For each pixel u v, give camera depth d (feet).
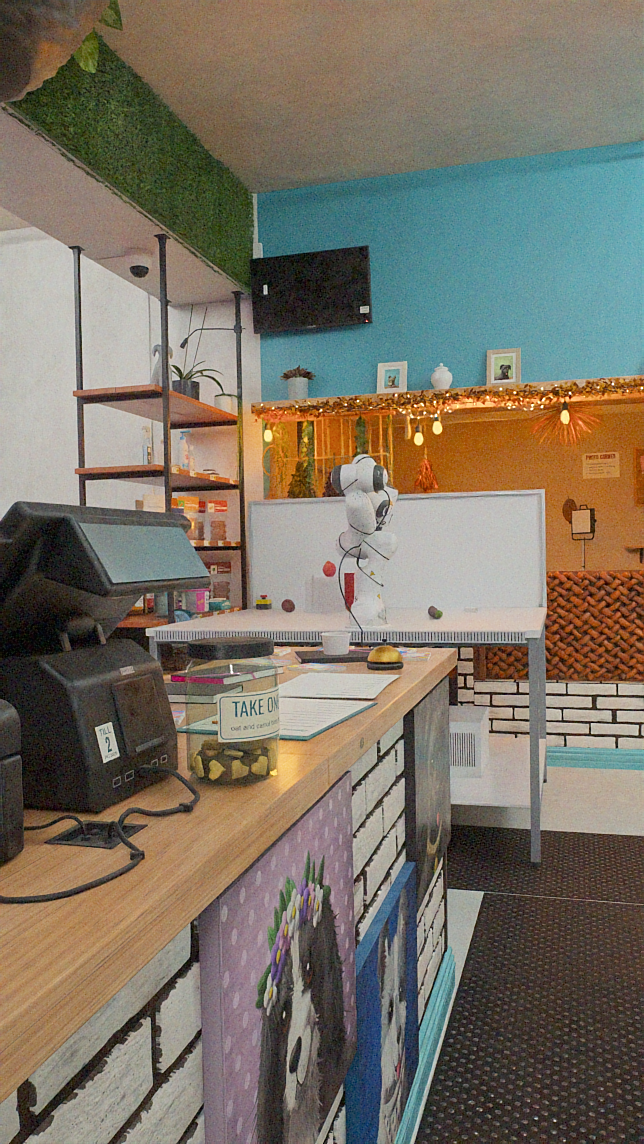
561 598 15.863
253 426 17.396
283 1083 3.307
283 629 11.627
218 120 14.270
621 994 7.692
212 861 2.606
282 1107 3.292
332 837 4.012
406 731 6.050
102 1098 2.202
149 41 11.993
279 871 3.302
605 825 12.463
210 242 15.353
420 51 12.389
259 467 17.385
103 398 14.173
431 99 13.739
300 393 16.655
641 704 15.526
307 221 16.972
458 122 14.505
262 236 17.234
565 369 15.723
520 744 14.418
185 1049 2.713
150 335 17.961
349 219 16.741
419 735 6.219
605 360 15.529
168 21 11.546
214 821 2.906
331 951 3.969
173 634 11.948
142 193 12.872
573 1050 6.843
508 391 15.424
